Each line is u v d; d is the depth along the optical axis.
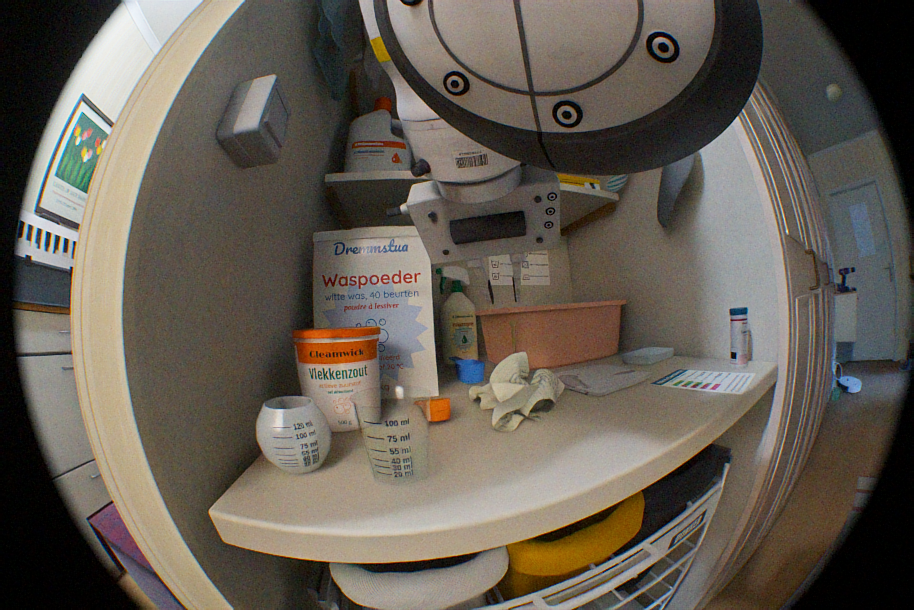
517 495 0.153
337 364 0.270
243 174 0.215
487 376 0.546
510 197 0.213
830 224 1.169
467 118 0.053
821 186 1.182
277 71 0.225
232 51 0.123
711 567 0.231
